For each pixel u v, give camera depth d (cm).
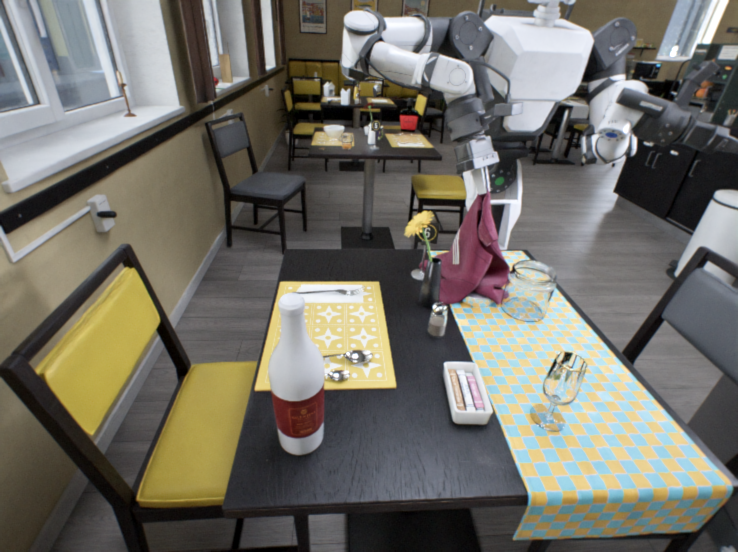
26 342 66.0
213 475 88.1
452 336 88.6
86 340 77.4
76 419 73.0
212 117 269.3
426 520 123.2
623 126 87.0
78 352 74.8
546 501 57.8
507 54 97.6
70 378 72.0
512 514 127.4
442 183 279.1
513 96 103.4
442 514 124.9
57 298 119.4
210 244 264.5
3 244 99.3
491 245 99.6
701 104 341.8
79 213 128.1
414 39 94.8
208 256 255.5
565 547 119.5
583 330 92.0
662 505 60.1
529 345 86.6
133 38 195.2
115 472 81.0
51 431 69.5
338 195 383.0
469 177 128.8
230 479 58.3
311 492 57.0
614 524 62.0
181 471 88.7
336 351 82.2
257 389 72.7
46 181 114.9
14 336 103.4
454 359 82.1
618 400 73.9
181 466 89.6
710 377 184.7
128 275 95.6
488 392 74.5
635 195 360.2
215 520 122.7
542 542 106.0
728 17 684.0
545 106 107.7
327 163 480.5
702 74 81.1
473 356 83.0
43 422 68.2
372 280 108.1
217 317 210.9
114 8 188.4
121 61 195.8
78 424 73.3
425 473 60.1
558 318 95.7
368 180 272.8
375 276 110.0
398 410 70.2
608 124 88.2
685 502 60.2
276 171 444.4
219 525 121.5
